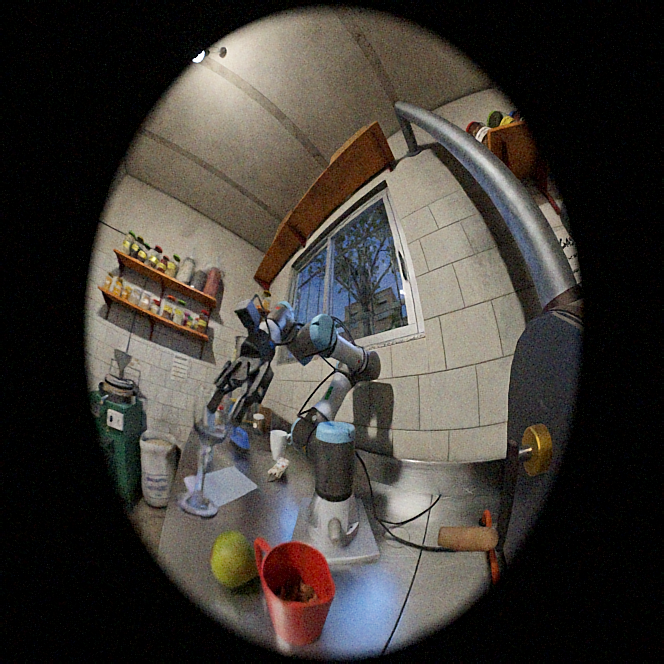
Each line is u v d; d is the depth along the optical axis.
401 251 0.607
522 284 0.185
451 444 0.285
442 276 0.408
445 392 0.340
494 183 0.104
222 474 0.296
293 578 0.085
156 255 0.760
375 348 0.559
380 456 0.422
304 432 0.321
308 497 0.322
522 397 0.082
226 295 1.524
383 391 0.493
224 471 0.315
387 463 0.397
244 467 0.386
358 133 0.645
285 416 0.922
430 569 0.082
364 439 0.496
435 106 0.433
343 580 0.103
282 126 0.728
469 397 0.282
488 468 0.177
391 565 0.116
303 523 0.213
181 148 0.484
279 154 0.939
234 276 1.631
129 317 0.501
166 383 0.816
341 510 0.199
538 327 0.053
